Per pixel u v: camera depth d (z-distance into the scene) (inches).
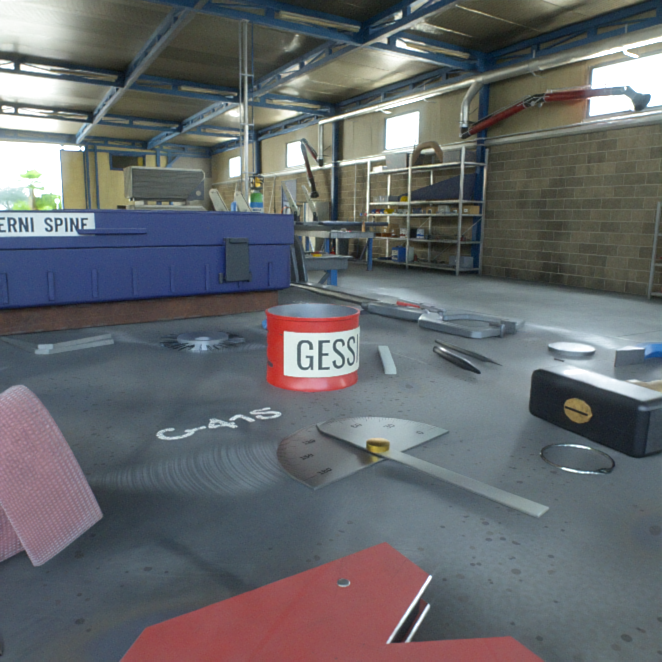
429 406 20.94
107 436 17.57
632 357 27.39
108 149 1028.08
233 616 7.84
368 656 7.15
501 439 17.82
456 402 21.44
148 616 9.60
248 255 38.10
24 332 32.54
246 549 11.67
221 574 10.82
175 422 18.90
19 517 10.12
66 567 10.90
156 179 642.16
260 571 10.94
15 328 32.18
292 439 17.40
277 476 15.05
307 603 8.15
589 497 14.06
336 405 20.91
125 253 33.84
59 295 32.04
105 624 9.37
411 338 33.01
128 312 35.87
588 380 18.15
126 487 14.26
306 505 13.54
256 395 21.95
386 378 24.58
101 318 34.95
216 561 11.23
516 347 31.02
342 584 8.58
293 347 22.31
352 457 16.15
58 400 20.91
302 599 8.23
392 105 565.63
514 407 20.93
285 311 25.34
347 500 13.81
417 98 530.06
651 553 11.62
